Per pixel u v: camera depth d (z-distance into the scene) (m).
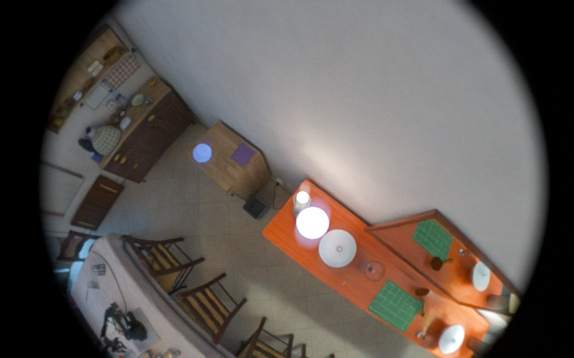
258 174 1.802
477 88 0.206
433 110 0.303
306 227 0.860
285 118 0.778
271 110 0.799
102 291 1.233
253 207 2.206
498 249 0.416
